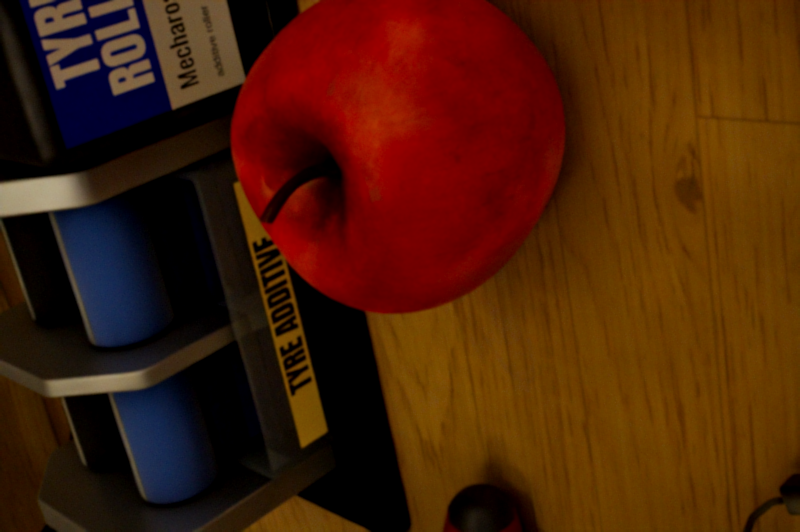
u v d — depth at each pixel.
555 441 0.299
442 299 0.242
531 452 0.308
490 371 0.307
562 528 0.312
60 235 0.313
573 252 0.266
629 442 0.279
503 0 0.250
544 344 0.287
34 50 0.263
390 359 0.339
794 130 0.212
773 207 0.222
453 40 0.218
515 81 0.221
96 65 0.274
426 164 0.213
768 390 0.242
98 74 0.275
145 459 0.339
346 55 0.217
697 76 0.223
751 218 0.227
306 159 0.238
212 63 0.297
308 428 0.349
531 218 0.235
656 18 0.224
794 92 0.209
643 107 0.235
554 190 0.263
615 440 0.282
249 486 0.348
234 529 0.341
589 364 0.278
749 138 0.220
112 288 0.316
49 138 0.270
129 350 0.324
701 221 0.236
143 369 0.311
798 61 0.206
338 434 0.359
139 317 0.322
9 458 0.567
